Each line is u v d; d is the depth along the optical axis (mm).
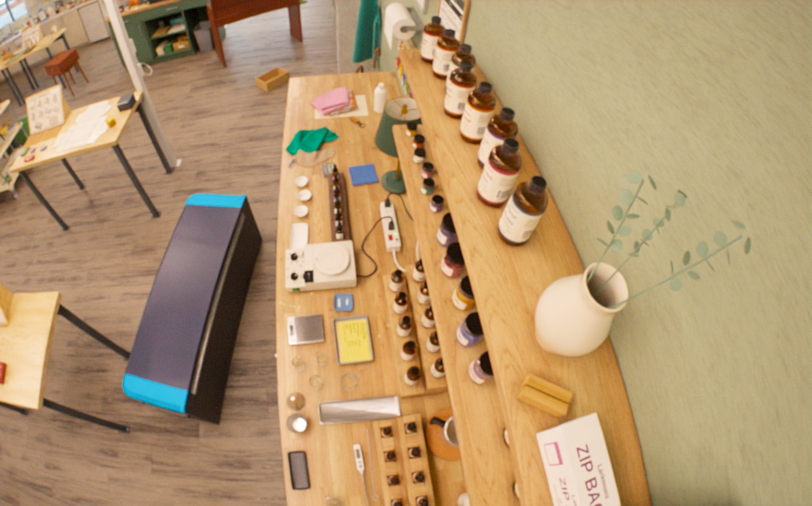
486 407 752
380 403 1174
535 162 759
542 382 470
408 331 1208
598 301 497
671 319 399
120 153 2059
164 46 4000
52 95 1940
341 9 2921
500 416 741
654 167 415
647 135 418
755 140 241
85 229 2547
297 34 4252
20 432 1525
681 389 367
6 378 1037
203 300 1774
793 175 197
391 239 1495
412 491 951
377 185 1709
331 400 1174
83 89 3879
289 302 1366
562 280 475
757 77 216
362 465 1045
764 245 245
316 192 1669
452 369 801
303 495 984
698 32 278
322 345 1281
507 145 569
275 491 1677
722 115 280
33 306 1266
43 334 1200
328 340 1293
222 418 1881
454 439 1104
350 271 1371
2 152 2398
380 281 1436
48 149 1906
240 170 2956
